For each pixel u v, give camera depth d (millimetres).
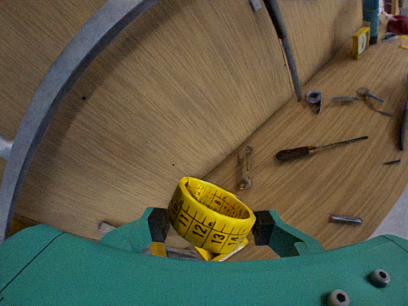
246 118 447
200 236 66
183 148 418
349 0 297
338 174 274
